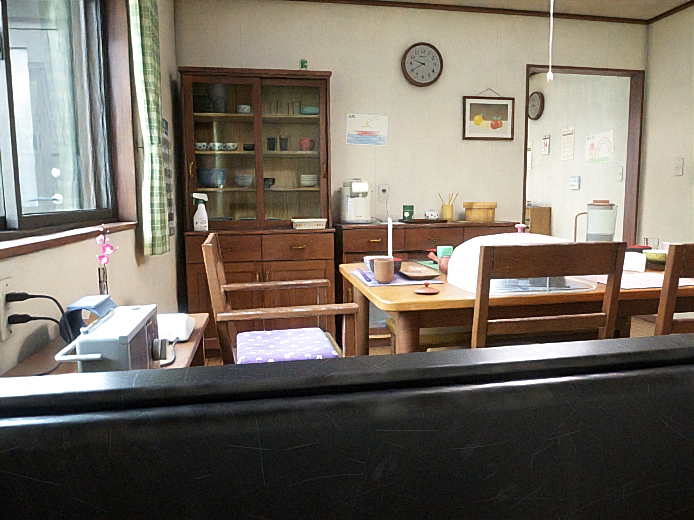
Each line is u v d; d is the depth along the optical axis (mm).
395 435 140
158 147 2127
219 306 1490
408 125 3619
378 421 139
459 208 3763
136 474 129
